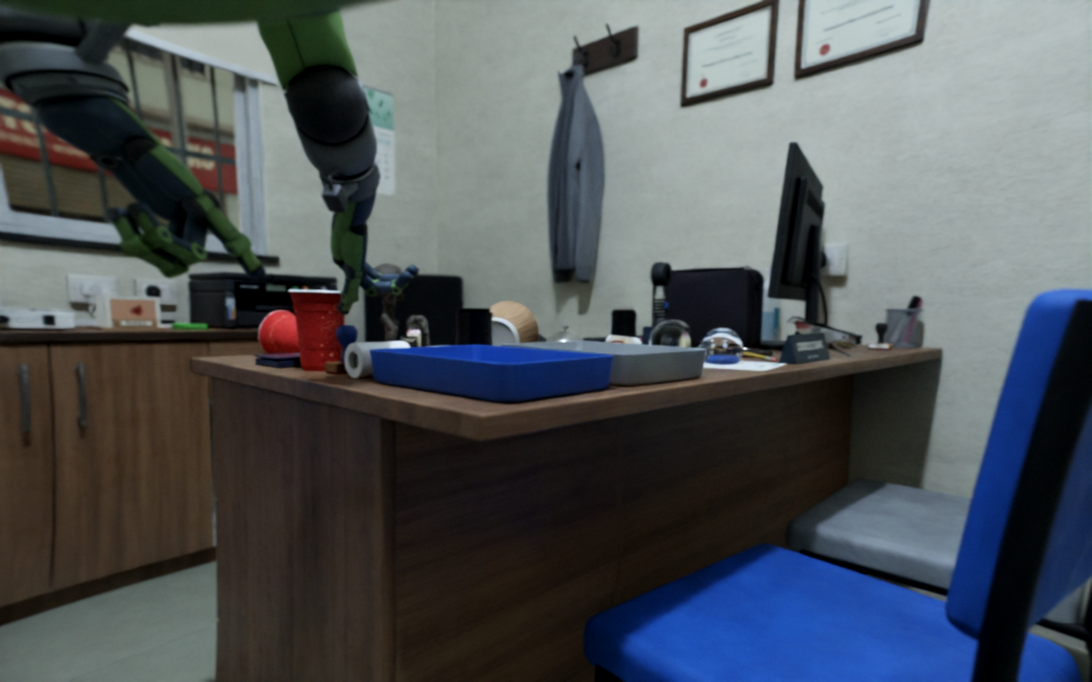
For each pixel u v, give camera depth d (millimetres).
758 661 726
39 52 523
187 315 2361
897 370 1723
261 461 940
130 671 1532
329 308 870
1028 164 1526
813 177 1533
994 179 1564
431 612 777
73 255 2135
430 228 3083
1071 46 1491
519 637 890
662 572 1141
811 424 1579
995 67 1564
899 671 719
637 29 2231
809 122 1849
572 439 940
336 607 801
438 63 3027
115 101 549
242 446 987
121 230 528
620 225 2336
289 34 611
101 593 1918
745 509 1357
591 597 999
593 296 2445
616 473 1024
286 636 908
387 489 719
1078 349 438
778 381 972
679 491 1164
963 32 1603
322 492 811
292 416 860
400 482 731
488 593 842
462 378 643
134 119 555
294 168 2601
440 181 3072
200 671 1509
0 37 528
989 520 487
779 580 941
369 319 2786
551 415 615
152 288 2229
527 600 896
